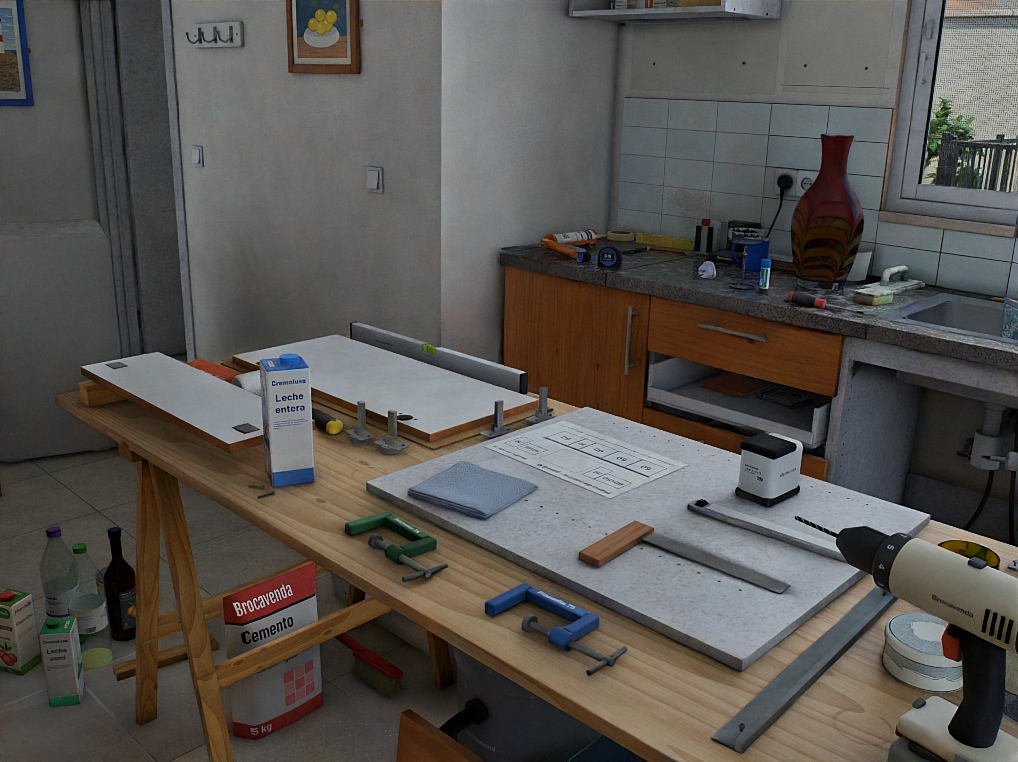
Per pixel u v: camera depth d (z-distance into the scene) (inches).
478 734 76.27
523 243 130.22
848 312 96.10
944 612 33.40
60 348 141.76
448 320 123.24
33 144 176.97
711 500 59.50
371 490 60.77
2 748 82.53
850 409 98.52
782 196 120.18
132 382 73.57
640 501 59.13
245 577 112.64
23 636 92.25
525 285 123.64
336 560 52.24
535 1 121.70
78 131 182.39
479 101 118.64
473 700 75.15
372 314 132.17
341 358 86.86
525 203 128.74
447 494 58.18
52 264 138.10
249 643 82.25
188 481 63.03
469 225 122.17
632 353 113.55
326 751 83.70
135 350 195.96
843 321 93.29
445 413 73.20
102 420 72.32
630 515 57.17
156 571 79.49
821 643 45.34
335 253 135.42
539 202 130.70
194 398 70.29
